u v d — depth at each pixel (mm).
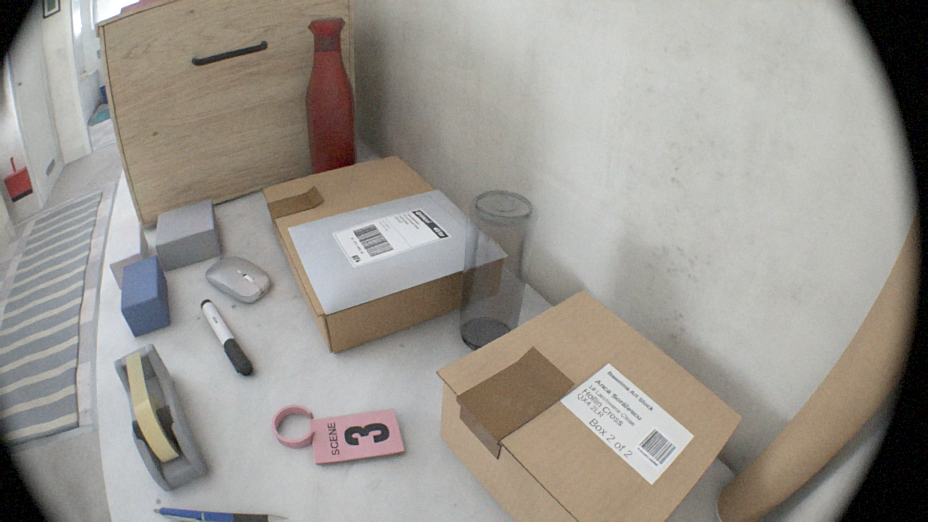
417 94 722
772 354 304
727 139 301
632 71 363
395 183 658
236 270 544
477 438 327
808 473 209
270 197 620
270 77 657
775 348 300
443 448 387
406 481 356
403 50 715
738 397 346
